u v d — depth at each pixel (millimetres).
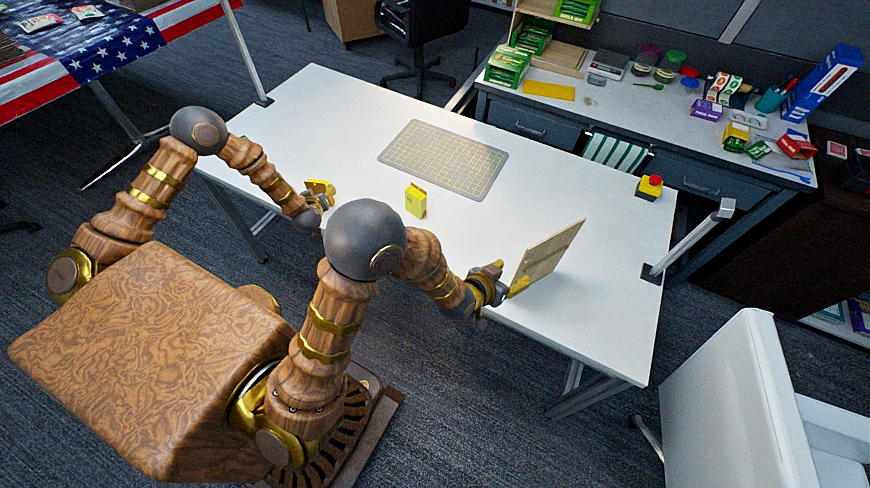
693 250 2086
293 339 455
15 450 1420
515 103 1553
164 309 538
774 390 696
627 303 1052
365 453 1344
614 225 1222
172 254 597
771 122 1439
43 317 1730
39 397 1531
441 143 1428
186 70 2982
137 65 2993
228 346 506
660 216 1254
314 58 3173
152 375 484
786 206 1469
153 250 597
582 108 1447
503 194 1285
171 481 446
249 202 2192
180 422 453
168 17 1660
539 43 1603
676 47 1568
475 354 1707
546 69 1599
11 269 1870
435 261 459
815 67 1413
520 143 1452
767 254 1572
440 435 1504
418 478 1414
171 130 652
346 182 1288
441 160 1371
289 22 3535
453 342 1736
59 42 1467
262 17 3571
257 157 742
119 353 499
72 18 1584
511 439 1506
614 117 1420
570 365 1482
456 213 1225
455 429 1519
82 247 599
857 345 1785
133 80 2869
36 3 1647
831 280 1525
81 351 499
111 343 506
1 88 1287
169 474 435
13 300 1774
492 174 1338
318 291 410
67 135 2469
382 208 378
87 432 1463
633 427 1536
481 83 1526
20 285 1821
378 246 360
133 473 1390
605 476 1444
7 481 1364
